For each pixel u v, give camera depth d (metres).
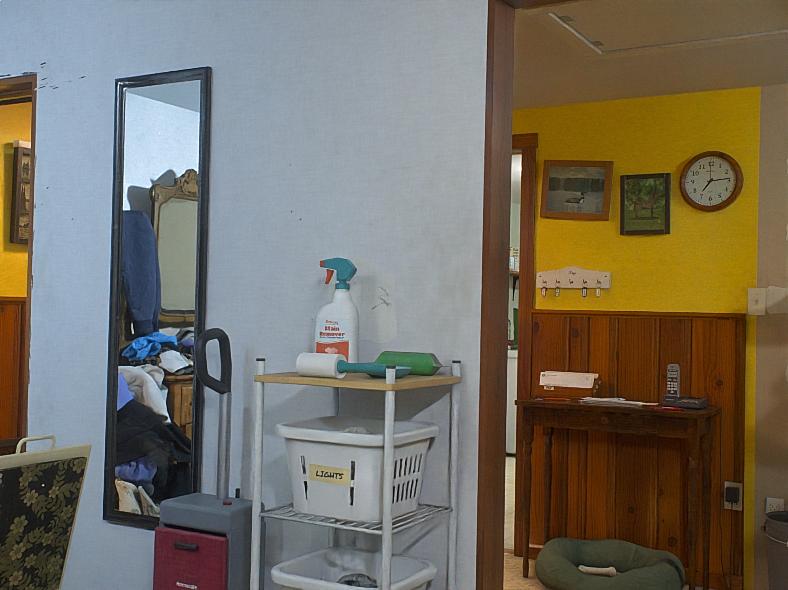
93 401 2.848
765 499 4.058
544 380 4.416
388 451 1.953
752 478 4.085
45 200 2.973
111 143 2.840
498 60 2.259
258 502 2.116
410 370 2.123
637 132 4.367
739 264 4.133
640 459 4.304
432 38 2.318
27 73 3.027
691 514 3.874
